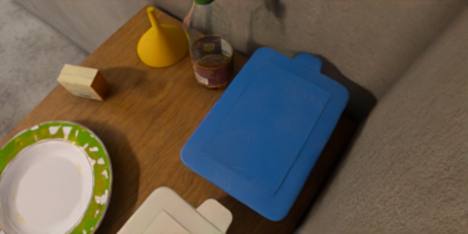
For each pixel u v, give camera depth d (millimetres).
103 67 587
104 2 873
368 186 236
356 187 271
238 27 552
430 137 172
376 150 283
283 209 354
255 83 429
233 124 402
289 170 375
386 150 249
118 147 512
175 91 558
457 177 118
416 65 332
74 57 1673
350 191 283
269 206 356
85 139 491
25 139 493
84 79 504
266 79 431
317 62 447
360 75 447
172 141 515
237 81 432
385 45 371
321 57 473
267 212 353
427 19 304
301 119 403
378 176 227
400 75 394
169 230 344
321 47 454
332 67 476
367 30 370
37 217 453
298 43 482
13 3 1900
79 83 501
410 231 129
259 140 391
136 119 535
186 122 530
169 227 345
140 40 598
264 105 413
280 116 406
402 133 233
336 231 243
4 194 461
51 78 1613
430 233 113
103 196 448
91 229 425
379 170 234
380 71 413
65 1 1129
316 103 413
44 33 1765
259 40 545
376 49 386
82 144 488
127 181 486
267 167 375
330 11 385
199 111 539
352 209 239
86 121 535
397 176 187
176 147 510
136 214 354
